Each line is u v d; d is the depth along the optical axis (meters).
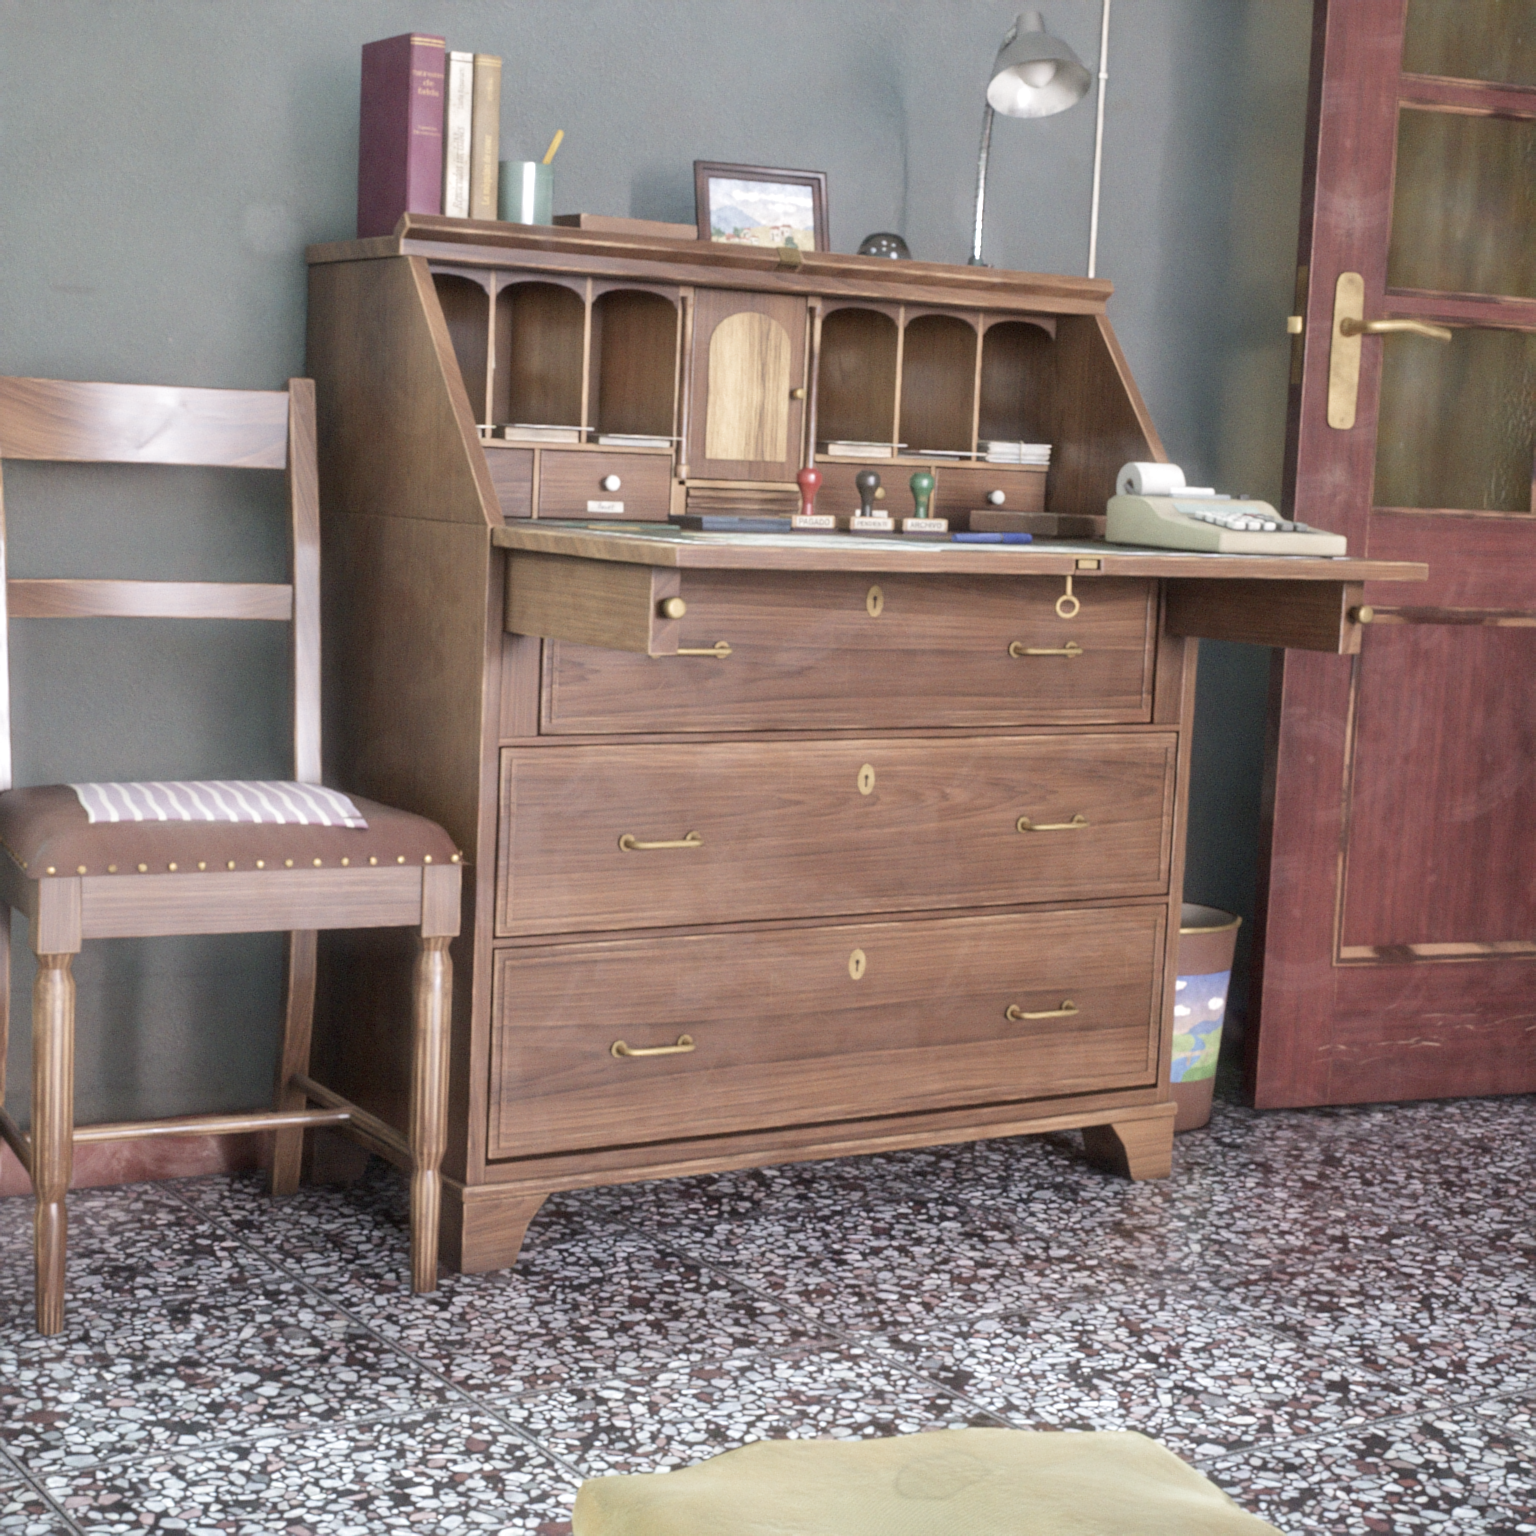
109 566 2.972
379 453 2.898
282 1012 2.990
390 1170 3.158
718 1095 2.922
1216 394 3.808
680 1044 2.883
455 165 2.905
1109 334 3.322
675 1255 2.874
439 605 2.787
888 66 3.445
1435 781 3.685
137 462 2.920
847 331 3.355
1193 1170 3.324
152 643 3.009
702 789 2.864
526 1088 2.792
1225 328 3.803
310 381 2.972
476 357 2.997
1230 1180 3.284
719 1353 2.566
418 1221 2.697
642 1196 3.096
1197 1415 2.455
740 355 3.144
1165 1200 3.180
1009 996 3.125
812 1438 2.354
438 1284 2.738
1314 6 3.487
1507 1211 3.200
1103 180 3.654
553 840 2.774
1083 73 3.203
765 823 2.913
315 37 3.027
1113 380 3.303
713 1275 2.810
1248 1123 3.579
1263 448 3.868
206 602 2.925
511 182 2.951
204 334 2.999
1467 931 3.737
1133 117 3.669
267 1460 2.247
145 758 3.020
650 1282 2.776
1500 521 3.661
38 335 2.899
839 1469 1.307
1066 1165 3.320
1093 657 3.133
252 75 2.993
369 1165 3.176
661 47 3.265
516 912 2.761
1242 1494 2.269
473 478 2.716
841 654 2.940
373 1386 2.434
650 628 2.476
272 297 3.037
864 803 2.981
